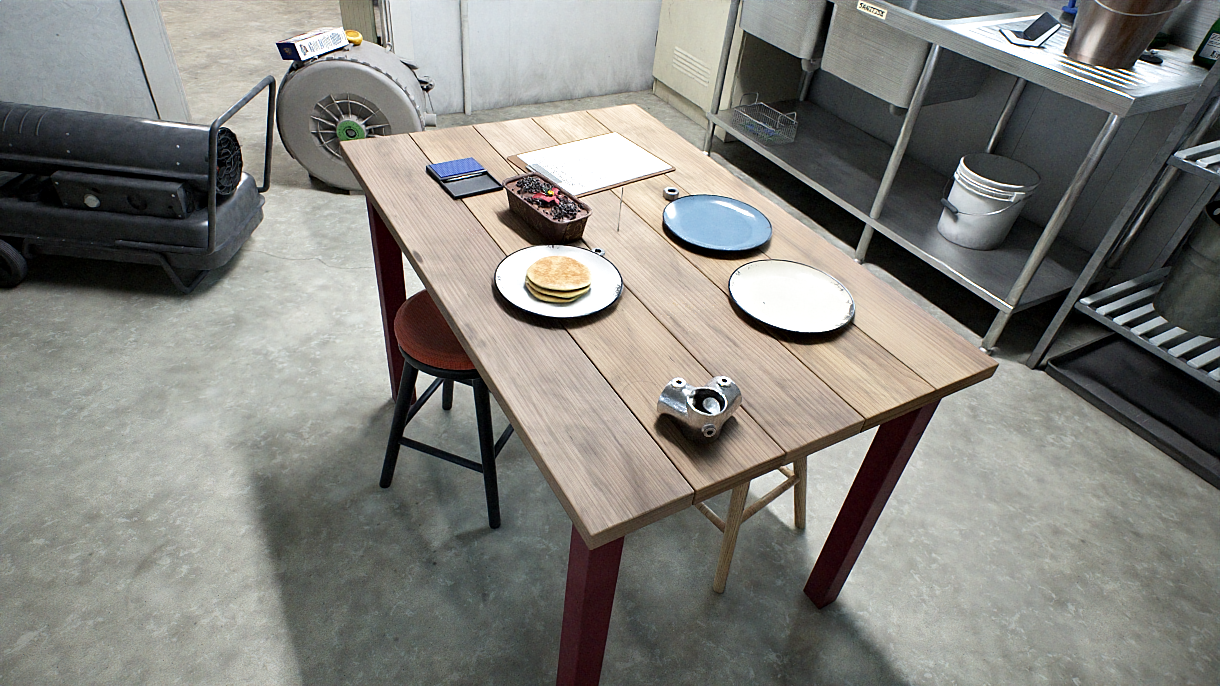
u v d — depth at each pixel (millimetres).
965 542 1877
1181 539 1958
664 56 3909
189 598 1569
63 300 2276
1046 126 2746
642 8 3852
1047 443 2193
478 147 1664
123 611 1537
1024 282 2314
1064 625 1721
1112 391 2409
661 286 1299
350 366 2165
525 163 1617
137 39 2840
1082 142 2654
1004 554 1860
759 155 3614
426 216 1409
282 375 2110
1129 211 2095
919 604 1723
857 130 3422
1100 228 2675
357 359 2191
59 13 2696
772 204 1583
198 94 3524
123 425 1916
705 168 1692
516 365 1099
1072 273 2568
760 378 1129
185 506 1743
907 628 1671
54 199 2227
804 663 1582
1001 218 2548
